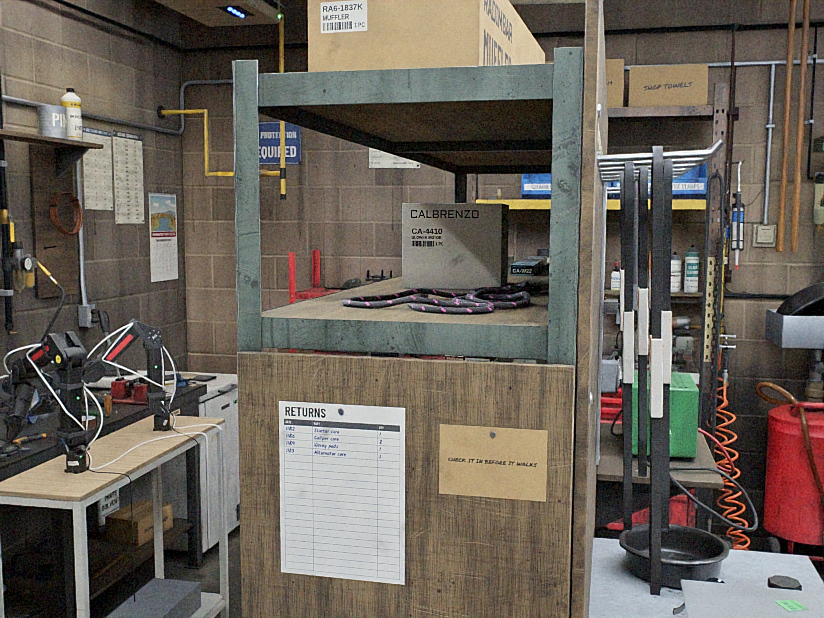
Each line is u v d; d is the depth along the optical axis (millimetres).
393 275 4873
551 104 1388
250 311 1246
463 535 1195
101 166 4286
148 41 4686
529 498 1168
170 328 5013
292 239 4988
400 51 1267
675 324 4336
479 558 1193
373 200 4854
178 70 5017
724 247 4077
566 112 1116
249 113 1215
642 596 1801
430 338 1192
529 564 1178
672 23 4398
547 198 4234
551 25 4534
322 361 1216
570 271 1136
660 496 1179
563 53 1109
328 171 4895
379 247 4874
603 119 1704
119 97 4428
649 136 4481
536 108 1438
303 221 4964
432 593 1215
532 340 1160
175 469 4213
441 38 1248
